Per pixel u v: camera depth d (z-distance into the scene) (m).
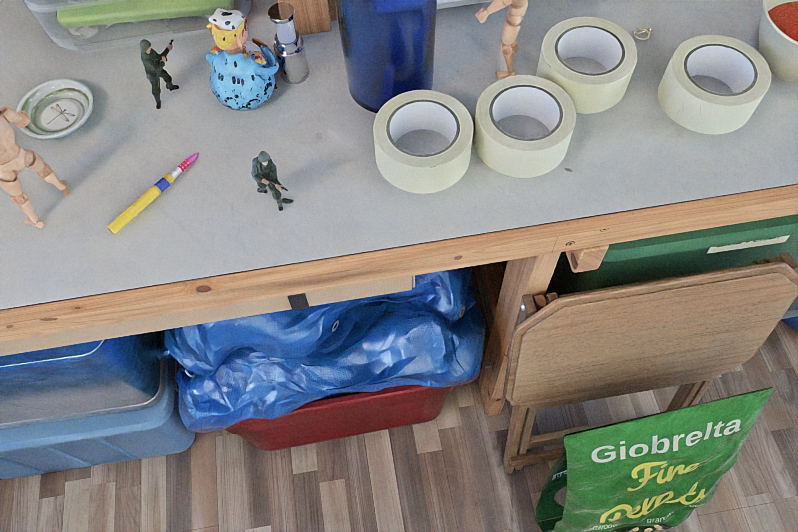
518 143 0.761
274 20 0.794
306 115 0.856
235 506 1.585
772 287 1.068
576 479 1.195
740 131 0.820
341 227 0.775
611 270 1.105
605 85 0.800
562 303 1.019
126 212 0.779
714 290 1.048
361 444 1.644
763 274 1.038
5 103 0.883
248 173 0.816
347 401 1.276
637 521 1.315
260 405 1.224
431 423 1.662
